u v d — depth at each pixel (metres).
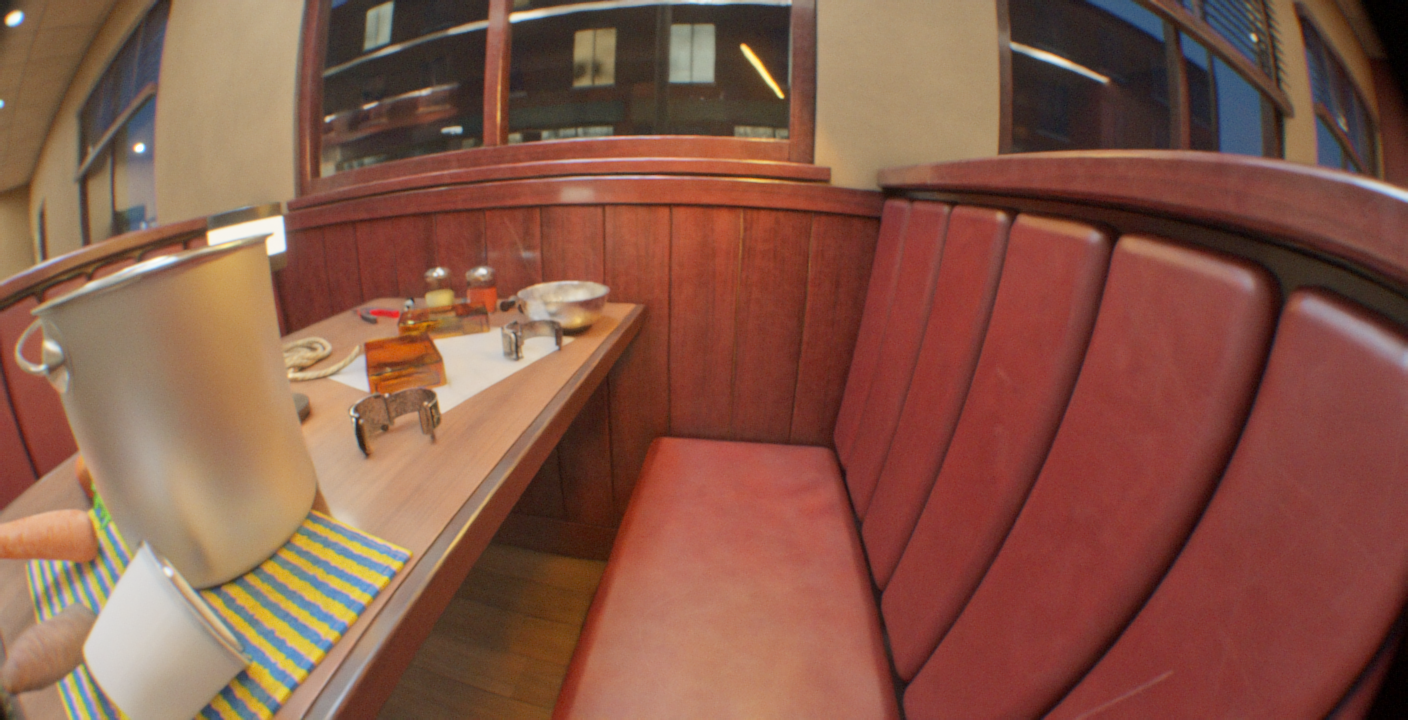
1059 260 0.303
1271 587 0.070
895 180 0.718
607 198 0.905
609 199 0.905
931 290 0.595
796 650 0.526
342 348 0.694
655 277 0.959
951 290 0.517
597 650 0.523
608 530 1.212
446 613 1.013
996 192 0.410
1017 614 0.279
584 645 0.534
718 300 0.960
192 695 0.099
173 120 0.919
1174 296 0.175
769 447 1.019
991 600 0.321
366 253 1.016
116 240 0.480
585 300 0.746
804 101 0.825
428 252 0.996
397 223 0.979
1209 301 0.145
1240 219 0.110
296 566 0.244
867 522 0.688
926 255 0.605
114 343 0.125
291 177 0.969
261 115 0.904
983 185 0.418
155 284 0.146
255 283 0.235
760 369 1.001
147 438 0.150
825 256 0.901
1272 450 0.091
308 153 0.965
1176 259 0.173
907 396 0.627
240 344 0.219
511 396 0.547
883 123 0.796
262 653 0.168
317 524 0.290
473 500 0.355
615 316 0.890
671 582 0.646
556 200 0.917
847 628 0.555
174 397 0.167
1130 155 0.193
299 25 0.798
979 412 0.418
